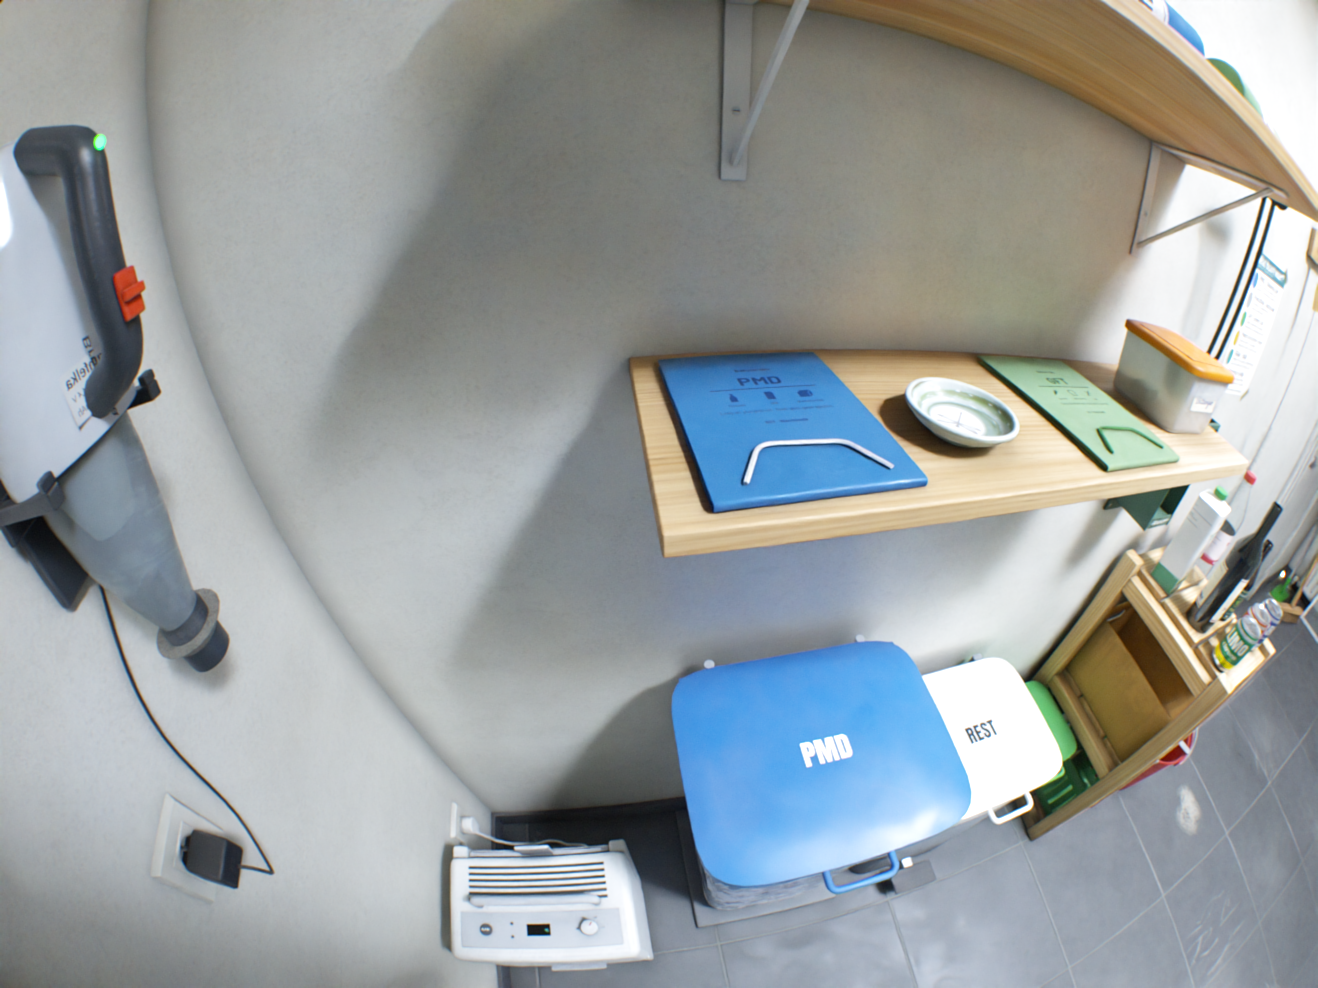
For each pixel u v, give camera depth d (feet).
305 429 1.447
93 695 0.619
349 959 1.283
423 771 2.694
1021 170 1.259
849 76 1.061
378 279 1.219
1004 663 3.082
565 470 1.757
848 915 3.323
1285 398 2.310
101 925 0.314
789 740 2.141
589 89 1.019
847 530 1.019
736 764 2.056
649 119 1.098
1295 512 3.928
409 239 1.173
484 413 1.563
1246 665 2.028
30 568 0.474
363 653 2.210
